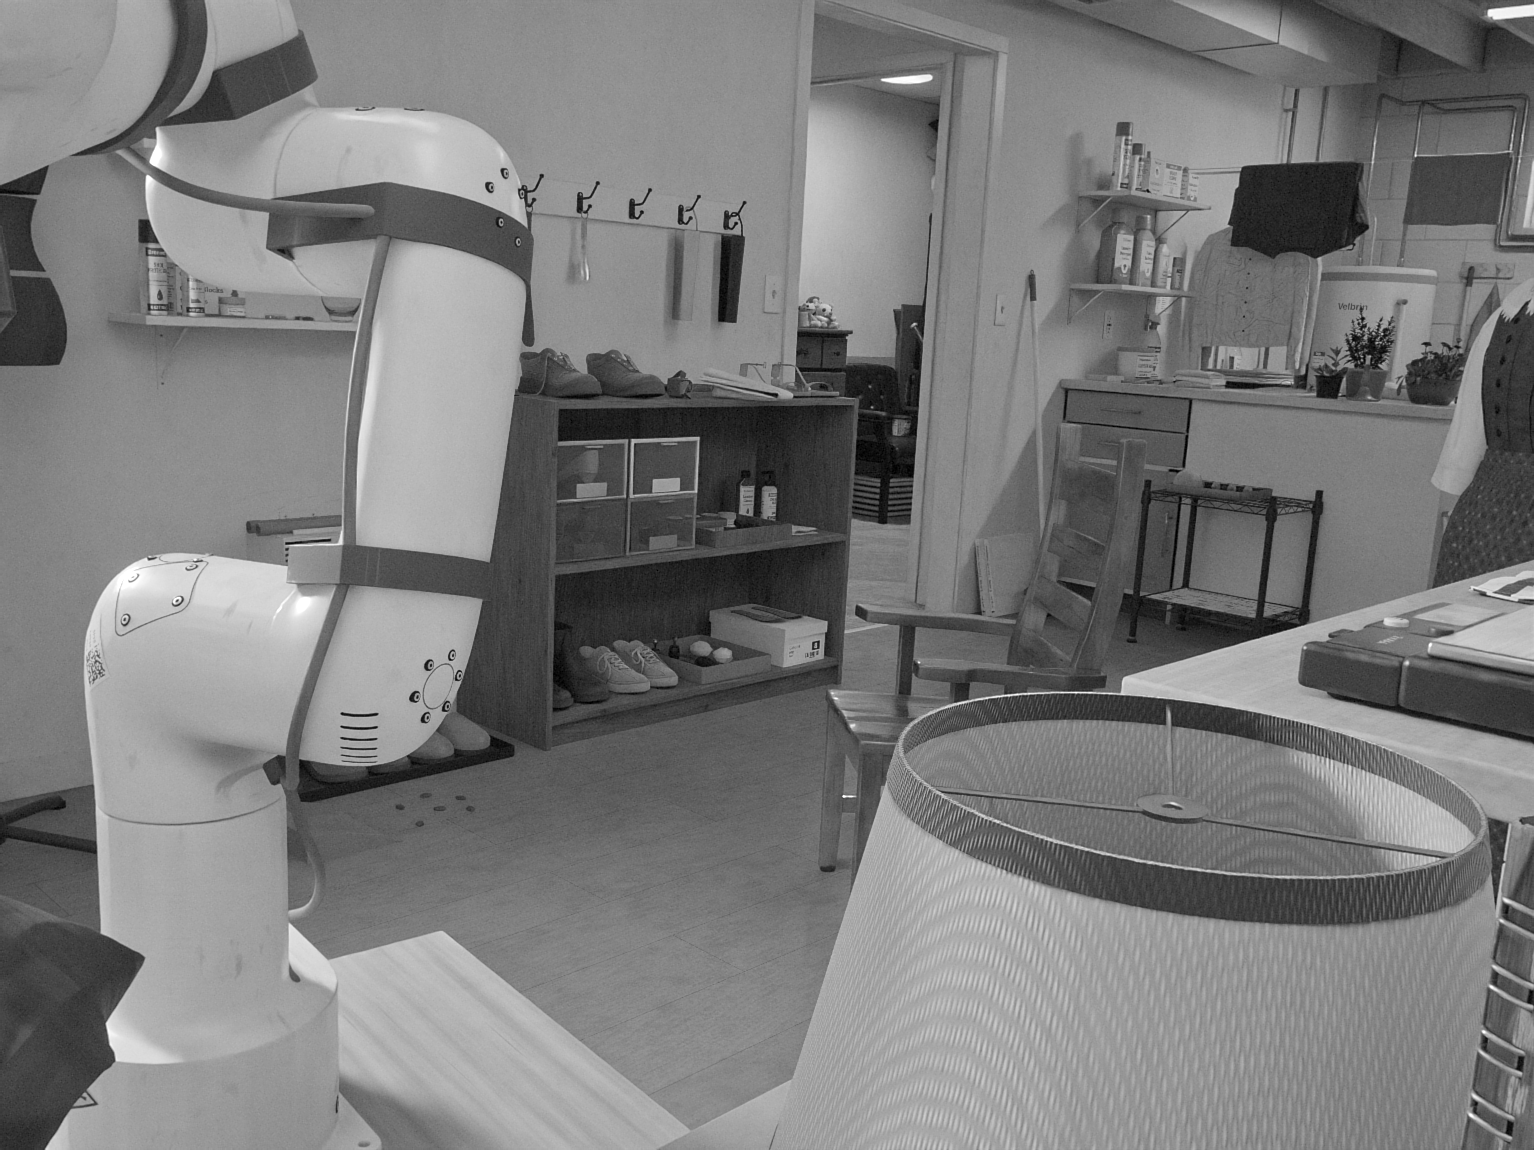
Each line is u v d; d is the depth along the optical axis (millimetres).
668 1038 2095
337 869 2650
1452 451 2791
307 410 3255
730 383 3684
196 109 562
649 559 3556
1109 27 5338
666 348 4012
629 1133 683
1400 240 6978
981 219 4970
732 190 4093
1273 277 5781
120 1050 596
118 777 590
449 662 570
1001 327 5163
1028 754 572
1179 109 5803
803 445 4180
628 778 3250
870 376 7967
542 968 2296
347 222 546
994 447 5260
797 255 4312
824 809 2724
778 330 4327
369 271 536
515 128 3530
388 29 3241
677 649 4034
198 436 3082
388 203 538
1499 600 1028
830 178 7869
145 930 599
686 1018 2157
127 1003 609
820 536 4036
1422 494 4607
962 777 560
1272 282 5786
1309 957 380
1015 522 5445
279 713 552
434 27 3323
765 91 4120
